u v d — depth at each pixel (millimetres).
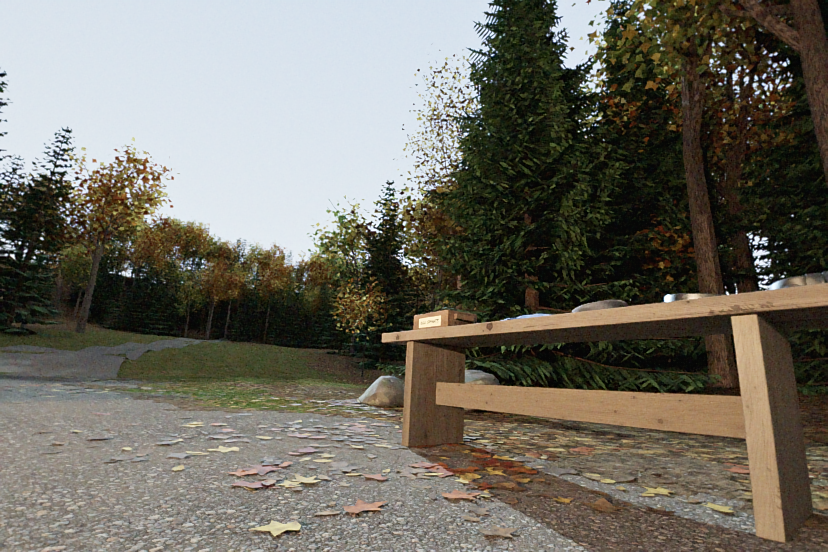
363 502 802
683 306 841
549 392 1228
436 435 1613
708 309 802
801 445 838
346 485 932
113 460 1012
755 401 728
